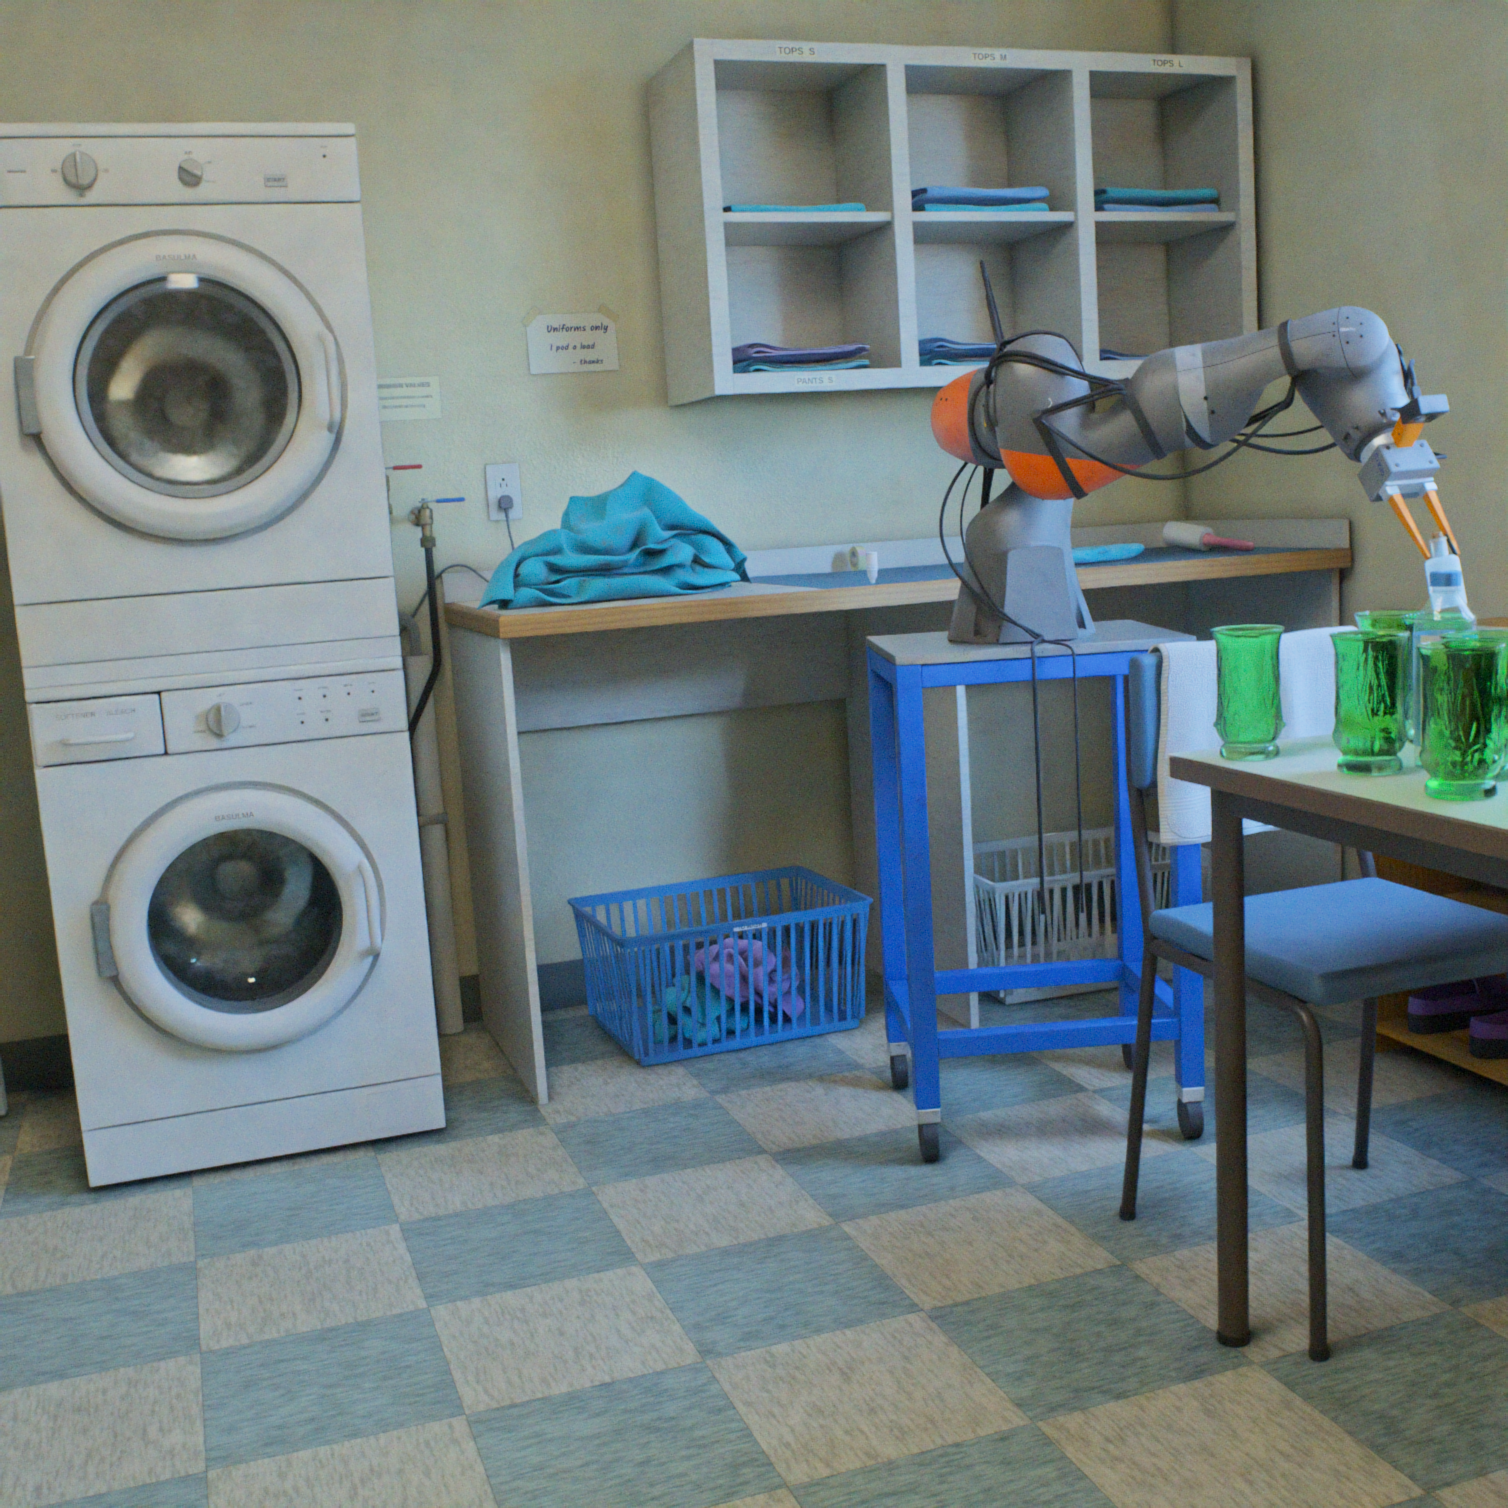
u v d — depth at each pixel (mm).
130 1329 2296
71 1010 2728
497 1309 2298
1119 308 3913
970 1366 2071
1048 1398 1986
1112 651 2603
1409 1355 2023
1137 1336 2116
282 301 2658
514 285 3461
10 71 3105
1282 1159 2631
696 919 3764
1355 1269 2252
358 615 2803
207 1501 1872
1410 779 1749
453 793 3551
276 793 2774
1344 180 3379
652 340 3570
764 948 3293
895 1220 2504
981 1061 3173
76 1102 3245
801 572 3723
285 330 2677
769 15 3564
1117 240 3850
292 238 2692
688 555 3218
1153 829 4127
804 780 3808
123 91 3173
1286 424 3645
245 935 3162
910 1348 2125
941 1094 3014
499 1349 2186
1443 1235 2332
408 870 2881
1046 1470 1839
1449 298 3141
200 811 2717
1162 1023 2698
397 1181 2767
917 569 3634
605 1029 3482
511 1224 2573
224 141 2636
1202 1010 2697
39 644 2646
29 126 2544
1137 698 2321
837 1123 2907
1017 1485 1814
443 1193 2707
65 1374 2178
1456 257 3112
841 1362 2101
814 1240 2454
